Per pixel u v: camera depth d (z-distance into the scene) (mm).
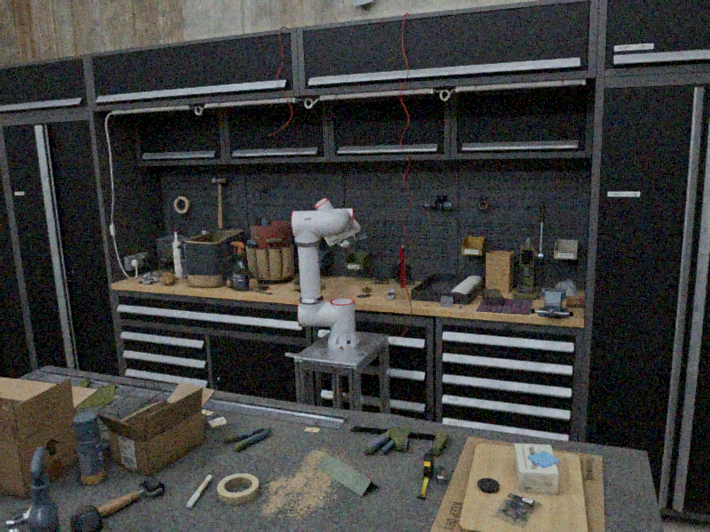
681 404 2416
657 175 2279
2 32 4199
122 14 3773
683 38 2151
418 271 3284
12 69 3437
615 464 1647
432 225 3198
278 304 3061
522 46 2369
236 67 2875
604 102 2298
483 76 2457
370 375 2943
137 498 1558
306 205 3463
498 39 2398
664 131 2239
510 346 2613
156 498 1556
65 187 3463
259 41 2800
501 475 1588
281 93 2811
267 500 1536
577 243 2847
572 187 2890
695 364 2339
